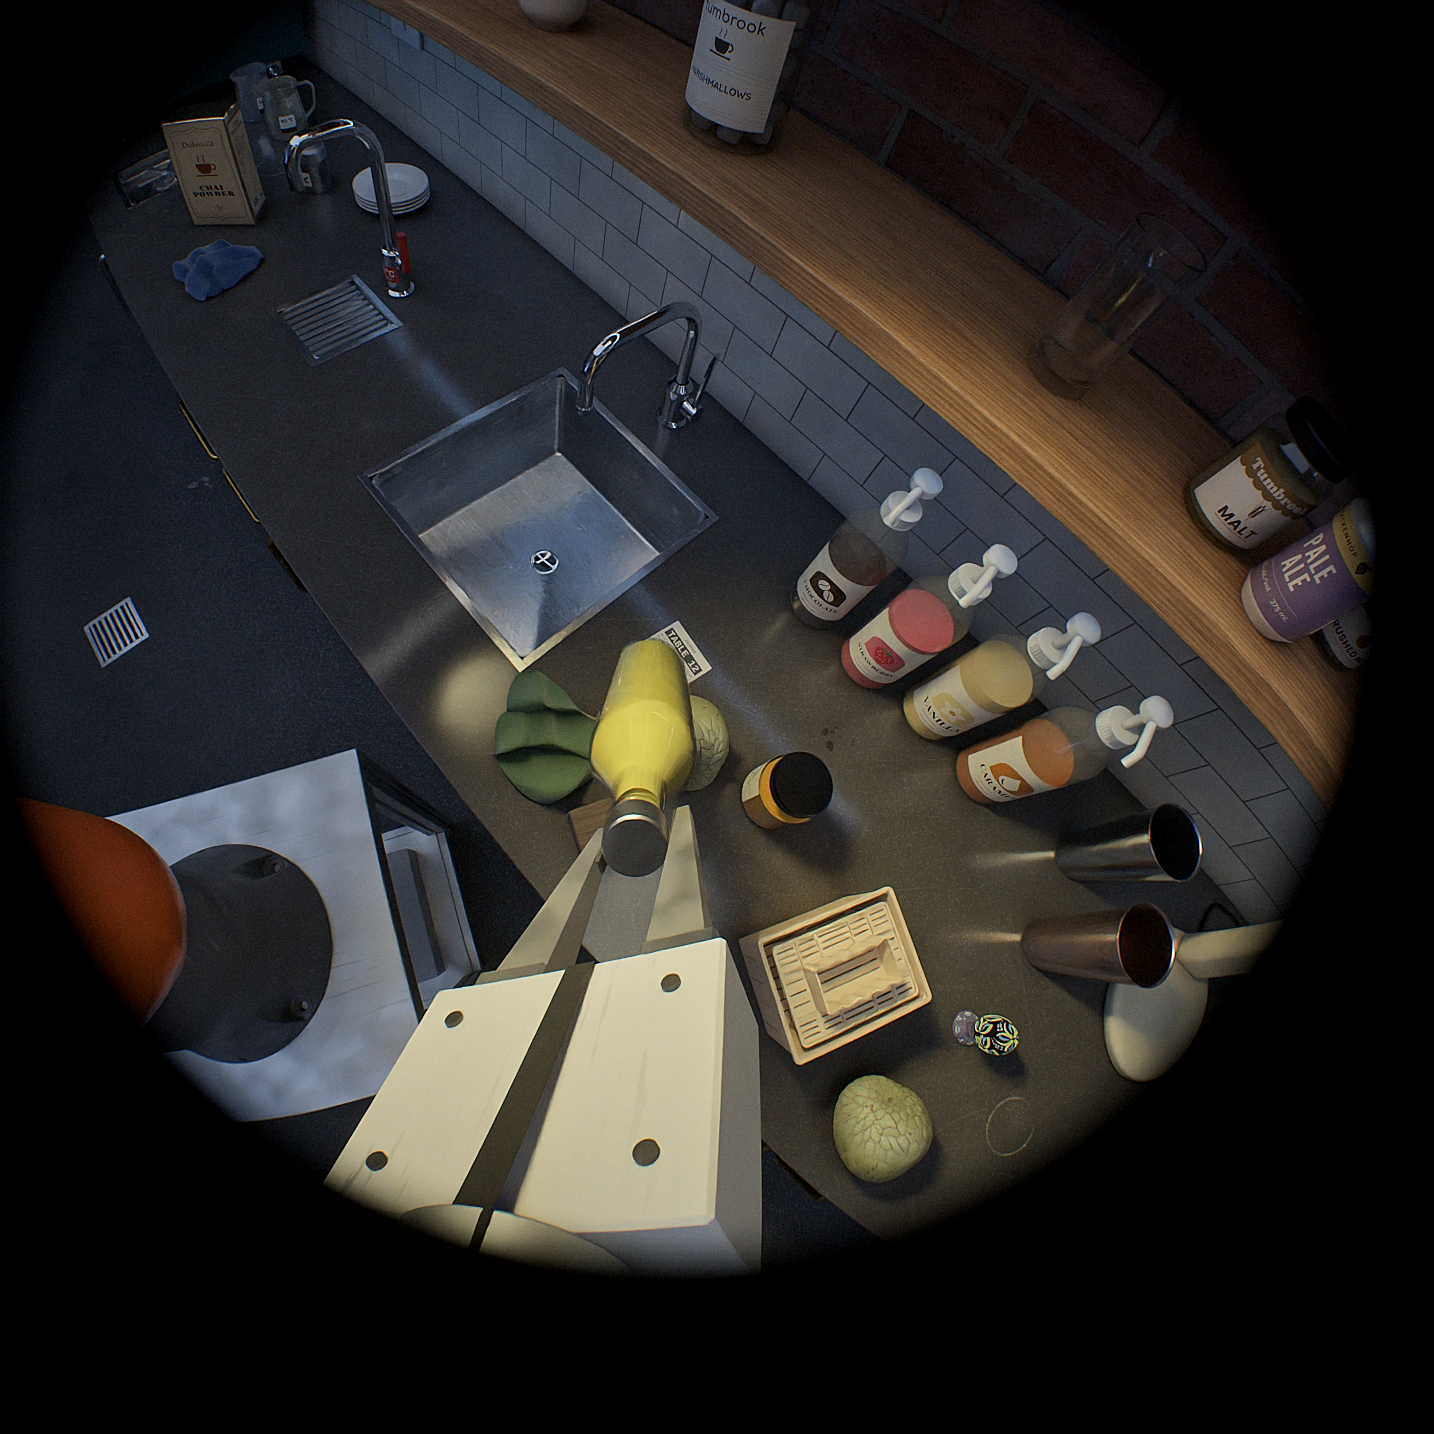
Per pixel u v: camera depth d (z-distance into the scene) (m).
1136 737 0.587
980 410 0.458
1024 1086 0.629
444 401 0.931
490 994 0.186
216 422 0.838
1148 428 0.496
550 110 0.596
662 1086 0.133
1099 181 0.494
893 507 0.664
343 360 0.933
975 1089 0.622
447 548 1.031
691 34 0.690
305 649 1.579
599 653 0.790
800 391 0.894
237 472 0.808
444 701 0.725
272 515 0.790
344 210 1.104
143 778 1.344
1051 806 0.808
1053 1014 0.676
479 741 0.711
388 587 0.777
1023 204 0.556
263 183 1.108
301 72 1.347
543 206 1.074
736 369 0.964
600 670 0.780
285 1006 0.567
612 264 1.033
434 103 1.121
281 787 0.691
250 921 0.518
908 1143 0.509
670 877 0.245
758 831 0.724
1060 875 0.763
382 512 0.824
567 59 0.612
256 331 0.929
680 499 0.951
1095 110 0.458
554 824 0.685
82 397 1.783
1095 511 0.432
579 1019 0.164
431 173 1.205
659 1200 0.104
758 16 0.455
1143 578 0.430
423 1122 0.138
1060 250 0.556
